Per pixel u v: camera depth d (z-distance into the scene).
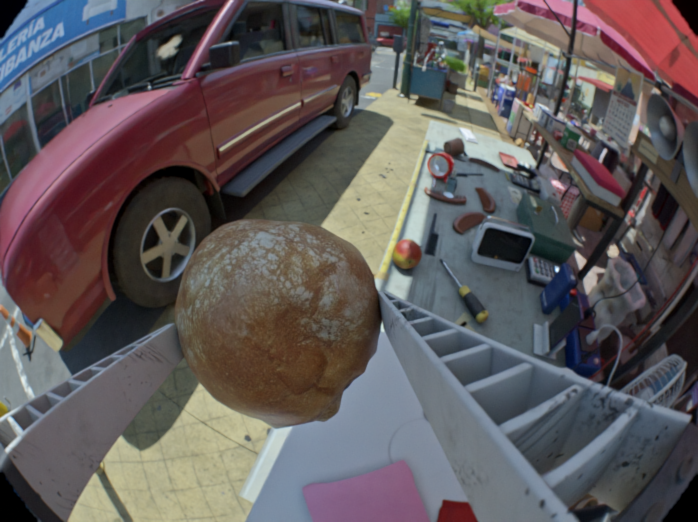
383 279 0.685
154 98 0.897
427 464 0.245
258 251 0.096
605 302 1.117
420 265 0.723
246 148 1.666
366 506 0.196
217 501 0.730
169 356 0.099
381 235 1.945
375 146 3.016
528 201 0.843
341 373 0.100
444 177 1.021
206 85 1.115
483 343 0.055
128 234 0.973
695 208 0.170
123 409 0.059
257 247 0.098
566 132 0.737
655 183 1.200
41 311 0.525
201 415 1.020
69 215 0.616
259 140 1.771
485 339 0.055
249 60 1.349
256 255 0.095
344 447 0.262
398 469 0.229
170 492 0.692
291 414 0.094
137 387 0.071
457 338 0.064
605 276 1.166
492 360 0.052
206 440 0.937
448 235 0.815
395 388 0.316
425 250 0.760
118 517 0.428
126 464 0.710
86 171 0.653
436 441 0.266
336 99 2.777
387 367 0.337
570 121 3.047
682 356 0.613
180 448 0.876
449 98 5.491
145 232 1.084
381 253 1.821
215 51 0.963
